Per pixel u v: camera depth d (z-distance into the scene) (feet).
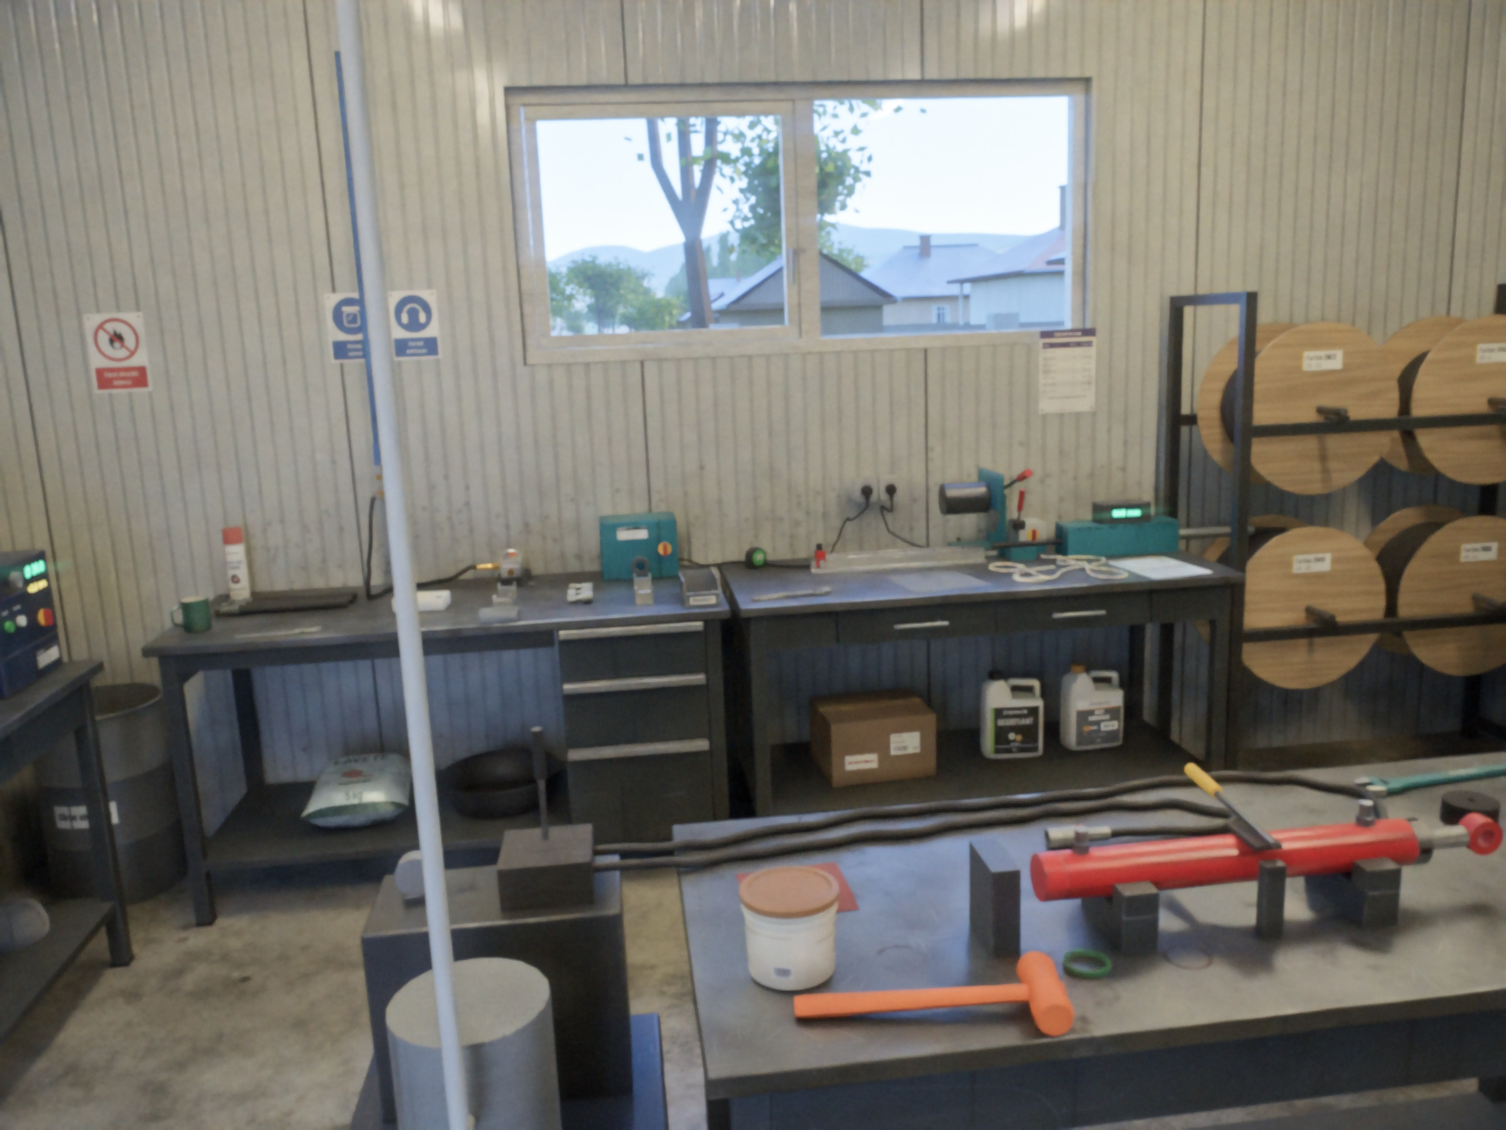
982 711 13.465
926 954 5.144
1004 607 12.027
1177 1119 8.314
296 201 12.577
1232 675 12.885
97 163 12.271
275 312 12.765
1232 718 12.984
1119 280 13.830
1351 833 5.301
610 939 5.796
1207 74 13.495
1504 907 5.332
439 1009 4.254
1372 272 14.189
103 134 12.225
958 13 13.034
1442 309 14.388
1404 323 14.362
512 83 12.615
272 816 12.625
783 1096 4.540
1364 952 5.014
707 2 12.697
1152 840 6.158
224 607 12.327
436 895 4.163
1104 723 13.539
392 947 5.667
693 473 13.654
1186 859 5.185
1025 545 13.351
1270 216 13.903
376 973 5.682
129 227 12.426
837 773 12.783
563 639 11.423
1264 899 5.110
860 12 12.907
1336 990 4.745
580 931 5.769
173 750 11.278
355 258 12.548
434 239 12.821
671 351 13.504
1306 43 13.565
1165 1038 4.566
